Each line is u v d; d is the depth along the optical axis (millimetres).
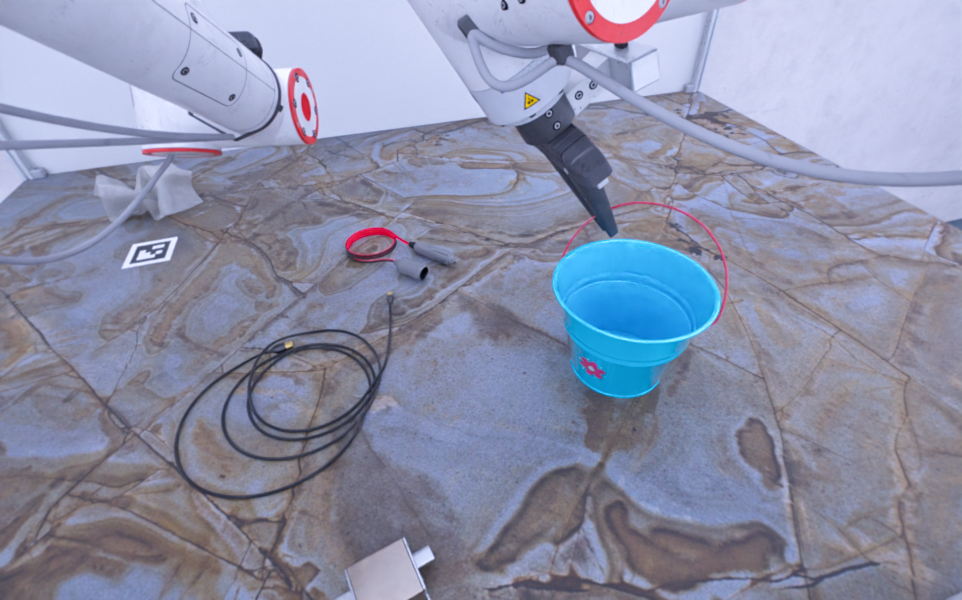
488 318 609
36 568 402
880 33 1385
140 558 405
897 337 554
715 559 384
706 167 894
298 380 546
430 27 327
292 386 539
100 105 946
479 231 764
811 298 610
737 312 597
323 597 376
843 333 563
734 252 691
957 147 1769
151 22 294
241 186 921
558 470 448
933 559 377
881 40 1400
